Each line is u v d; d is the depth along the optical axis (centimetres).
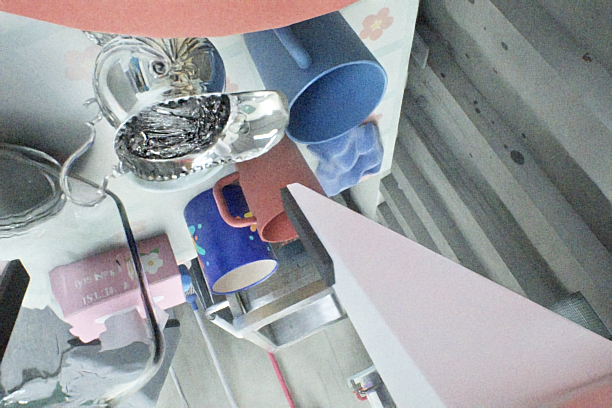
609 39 28.7
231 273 53.6
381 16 38.6
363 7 36.8
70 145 36.0
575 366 5.1
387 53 43.3
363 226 8.6
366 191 98.9
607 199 34.8
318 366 244.8
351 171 57.2
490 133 43.6
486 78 42.9
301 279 113.2
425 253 7.5
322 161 52.0
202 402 243.3
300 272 113.9
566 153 37.0
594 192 35.8
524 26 32.9
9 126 32.0
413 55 49.3
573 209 39.1
